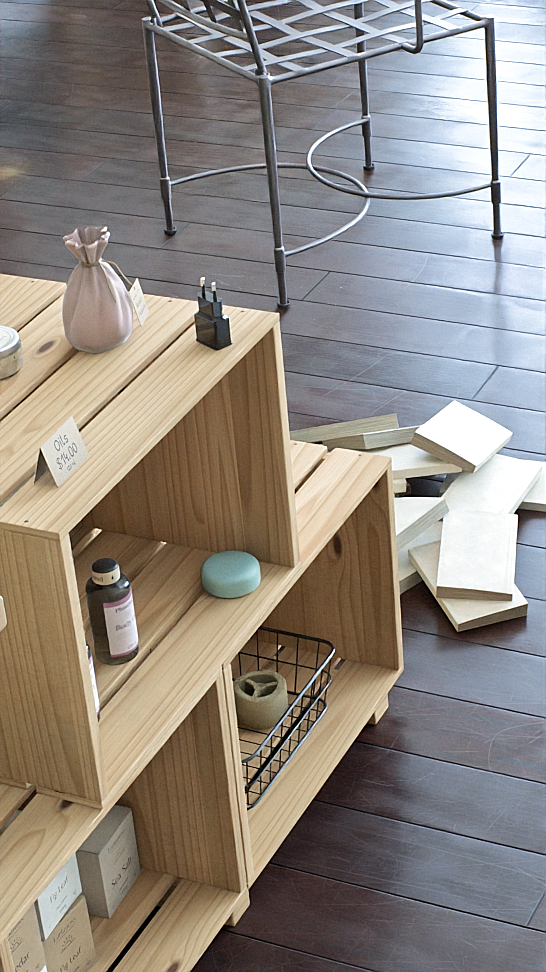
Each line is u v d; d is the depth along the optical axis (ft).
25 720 6.851
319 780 8.589
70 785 6.916
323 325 12.408
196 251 13.429
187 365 7.202
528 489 10.503
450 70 15.847
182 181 13.569
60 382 7.174
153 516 8.163
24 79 16.445
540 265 12.864
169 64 16.449
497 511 10.290
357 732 8.855
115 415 6.946
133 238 13.680
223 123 15.276
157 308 7.593
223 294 12.868
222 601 7.833
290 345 12.227
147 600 7.879
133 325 7.494
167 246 13.530
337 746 8.768
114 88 16.091
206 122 15.321
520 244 13.139
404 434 10.761
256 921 8.162
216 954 8.022
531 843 8.412
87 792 6.896
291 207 13.895
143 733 7.194
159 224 13.835
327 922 8.124
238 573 7.825
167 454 7.973
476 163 14.284
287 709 8.527
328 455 8.790
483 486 10.478
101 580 7.391
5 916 6.506
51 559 6.424
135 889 8.114
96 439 6.821
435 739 9.035
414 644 9.637
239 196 14.119
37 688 6.747
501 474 10.565
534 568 10.078
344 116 15.204
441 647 9.599
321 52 12.259
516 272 12.807
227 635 7.646
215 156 14.752
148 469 8.053
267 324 7.417
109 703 7.355
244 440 7.774
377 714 9.144
